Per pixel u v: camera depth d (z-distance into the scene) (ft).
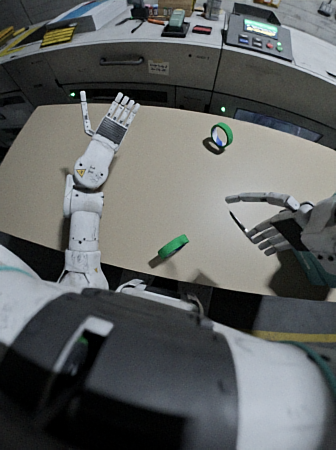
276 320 3.691
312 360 0.254
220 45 1.672
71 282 1.205
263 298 3.856
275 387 0.202
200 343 0.271
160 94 2.554
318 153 2.083
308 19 3.476
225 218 1.798
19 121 3.551
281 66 1.644
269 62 1.652
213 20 1.989
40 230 1.765
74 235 1.219
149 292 1.471
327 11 2.890
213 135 2.016
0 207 1.855
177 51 1.799
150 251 1.703
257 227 1.058
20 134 2.226
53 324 0.233
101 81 2.397
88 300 0.330
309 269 1.536
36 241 1.728
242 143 2.089
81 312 0.277
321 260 0.518
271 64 1.667
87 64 2.087
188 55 1.829
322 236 0.446
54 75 2.285
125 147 2.067
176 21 1.575
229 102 2.430
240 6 2.087
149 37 1.741
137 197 1.869
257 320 3.709
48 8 4.141
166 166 1.980
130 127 2.167
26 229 1.768
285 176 1.954
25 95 2.723
